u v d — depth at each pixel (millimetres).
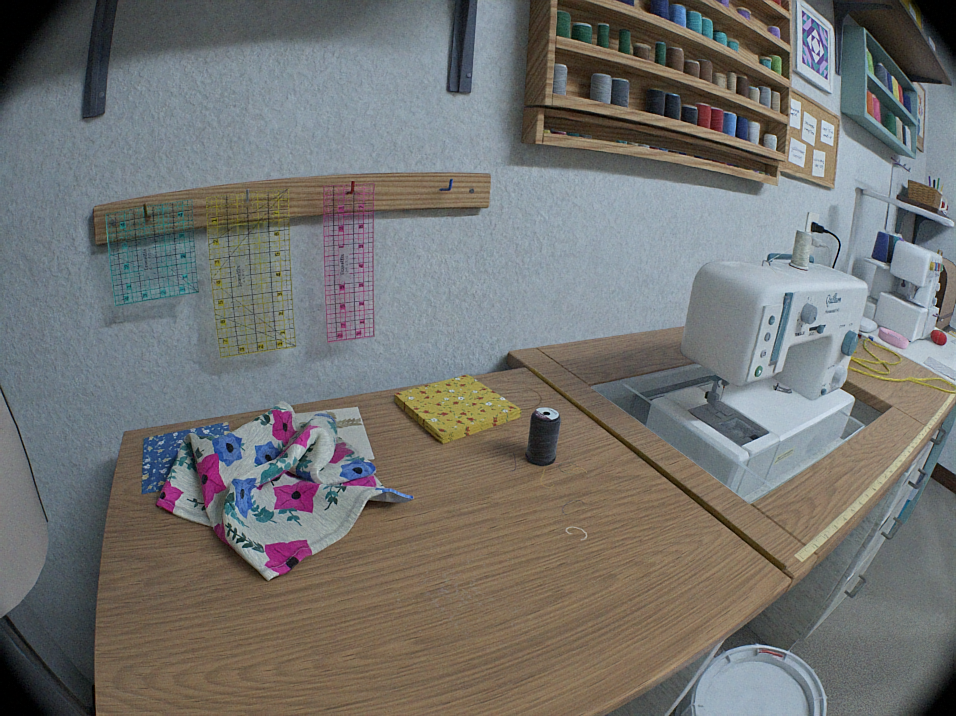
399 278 693
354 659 303
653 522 457
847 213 1206
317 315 659
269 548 382
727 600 360
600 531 445
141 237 493
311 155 568
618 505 480
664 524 454
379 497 448
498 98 642
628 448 575
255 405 666
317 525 421
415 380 771
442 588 375
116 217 464
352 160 595
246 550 359
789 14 737
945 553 1224
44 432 512
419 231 677
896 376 835
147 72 419
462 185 659
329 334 678
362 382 731
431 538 427
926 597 1060
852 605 1120
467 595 370
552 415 524
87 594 623
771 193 989
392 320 714
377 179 604
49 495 541
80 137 408
